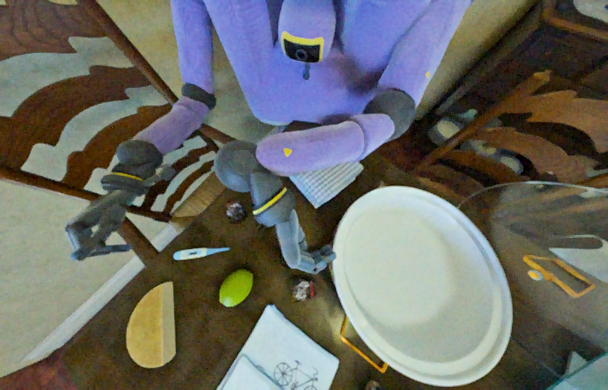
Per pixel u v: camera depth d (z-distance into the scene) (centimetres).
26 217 49.0
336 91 41.4
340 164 39.7
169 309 31.6
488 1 88.7
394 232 35.8
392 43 28.4
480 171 120.8
